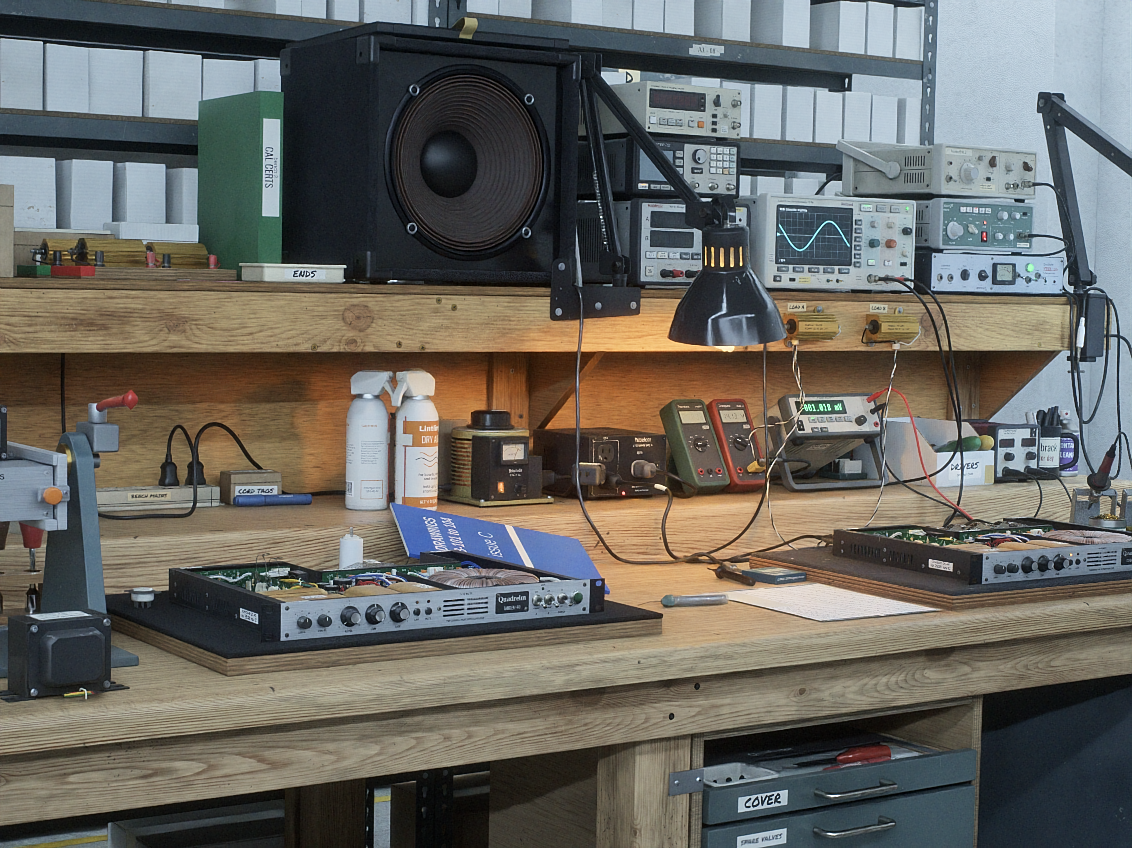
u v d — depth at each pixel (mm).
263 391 3343
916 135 4379
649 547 3321
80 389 3167
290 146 3292
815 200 3599
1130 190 5256
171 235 3264
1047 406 5294
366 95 3085
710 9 4103
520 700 2476
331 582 2643
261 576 2617
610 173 3466
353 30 3169
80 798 2167
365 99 3088
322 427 3409
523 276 3257
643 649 2523
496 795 3090
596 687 2471
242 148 3220
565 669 2444
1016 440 3883
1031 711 3489
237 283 2959
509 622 2536
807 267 3599
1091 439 5383
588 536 3251
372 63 3076
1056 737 3444
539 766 2990
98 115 3352
